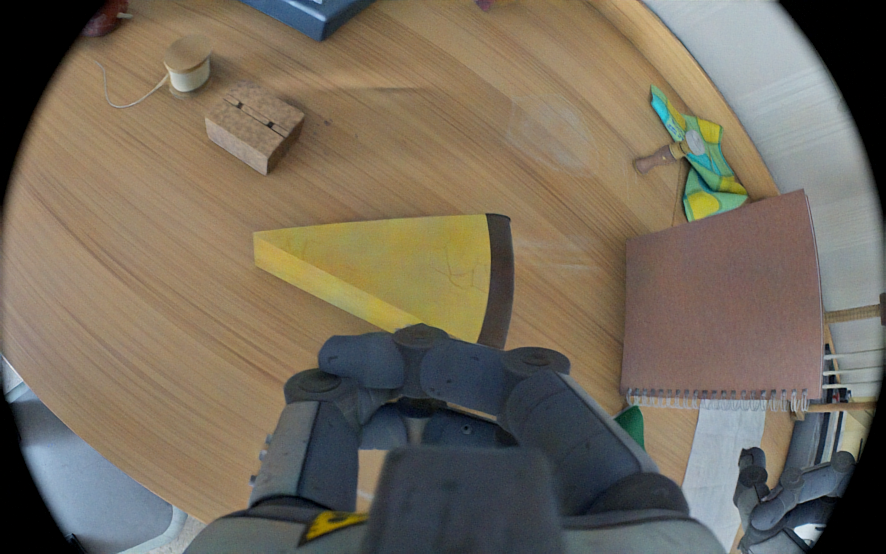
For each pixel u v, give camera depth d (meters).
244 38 0.219
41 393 0.139
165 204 0.192
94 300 0.167
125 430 0.166
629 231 0.348
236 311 0.206
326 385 0.103
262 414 0.204
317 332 0.224
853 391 0.731
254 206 0.216
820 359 0.156
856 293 0.505
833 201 0.417
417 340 0.111
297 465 0.071
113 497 0.555
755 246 0.217
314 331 0.224
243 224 0.212
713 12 0.324
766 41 0.304
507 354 0.102
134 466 0.164
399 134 0.261
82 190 0.165
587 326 0.309
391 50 0.267
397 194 0.255
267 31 0.227
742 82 0.388
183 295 0.193
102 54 0.167
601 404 0.307
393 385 0.112
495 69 0.307
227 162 0.211
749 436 0.442
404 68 0.270
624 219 0.347
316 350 0.223
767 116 0.403
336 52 0.248
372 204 0.247
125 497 0.570
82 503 0.508
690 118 0.455
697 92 0.432
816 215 0.468
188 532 0.814
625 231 0.345
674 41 0.384
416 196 0.261
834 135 0.329
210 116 0.182
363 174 0.247
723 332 0.235
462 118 0.285
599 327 0.315
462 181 0.277
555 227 0.307
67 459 0.514
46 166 0.150
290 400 0.098
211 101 0.208
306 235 0.163
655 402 0.339
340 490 0.071
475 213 0.278
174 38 0.195
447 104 0.281
